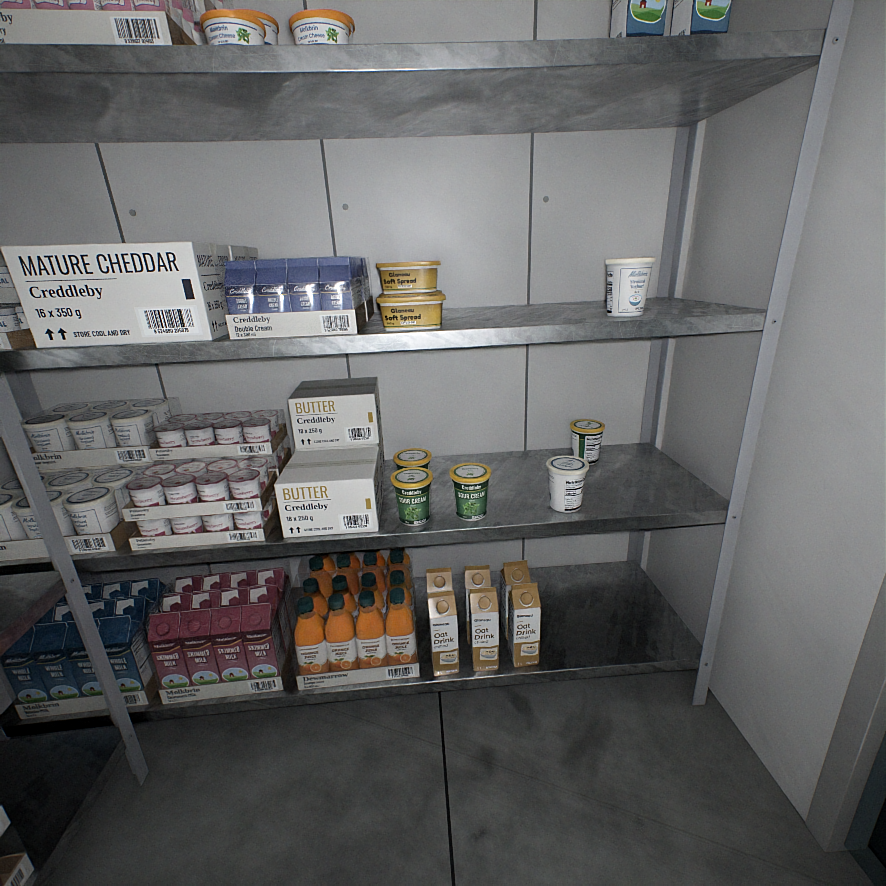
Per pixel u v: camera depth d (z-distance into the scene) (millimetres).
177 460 1172
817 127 848
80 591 1021
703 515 1119
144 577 1580
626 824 1066
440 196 1248
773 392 1055
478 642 1229
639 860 1005
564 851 1023
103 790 1188
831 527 932
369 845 1048
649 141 1240
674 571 1520
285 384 1390
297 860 1029
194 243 869
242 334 918
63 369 1332
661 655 1291
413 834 1063
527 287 1343
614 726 1280
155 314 894
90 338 900
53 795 1022
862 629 884
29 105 888
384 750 1243
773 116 1015
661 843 1031
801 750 1052
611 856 1012
